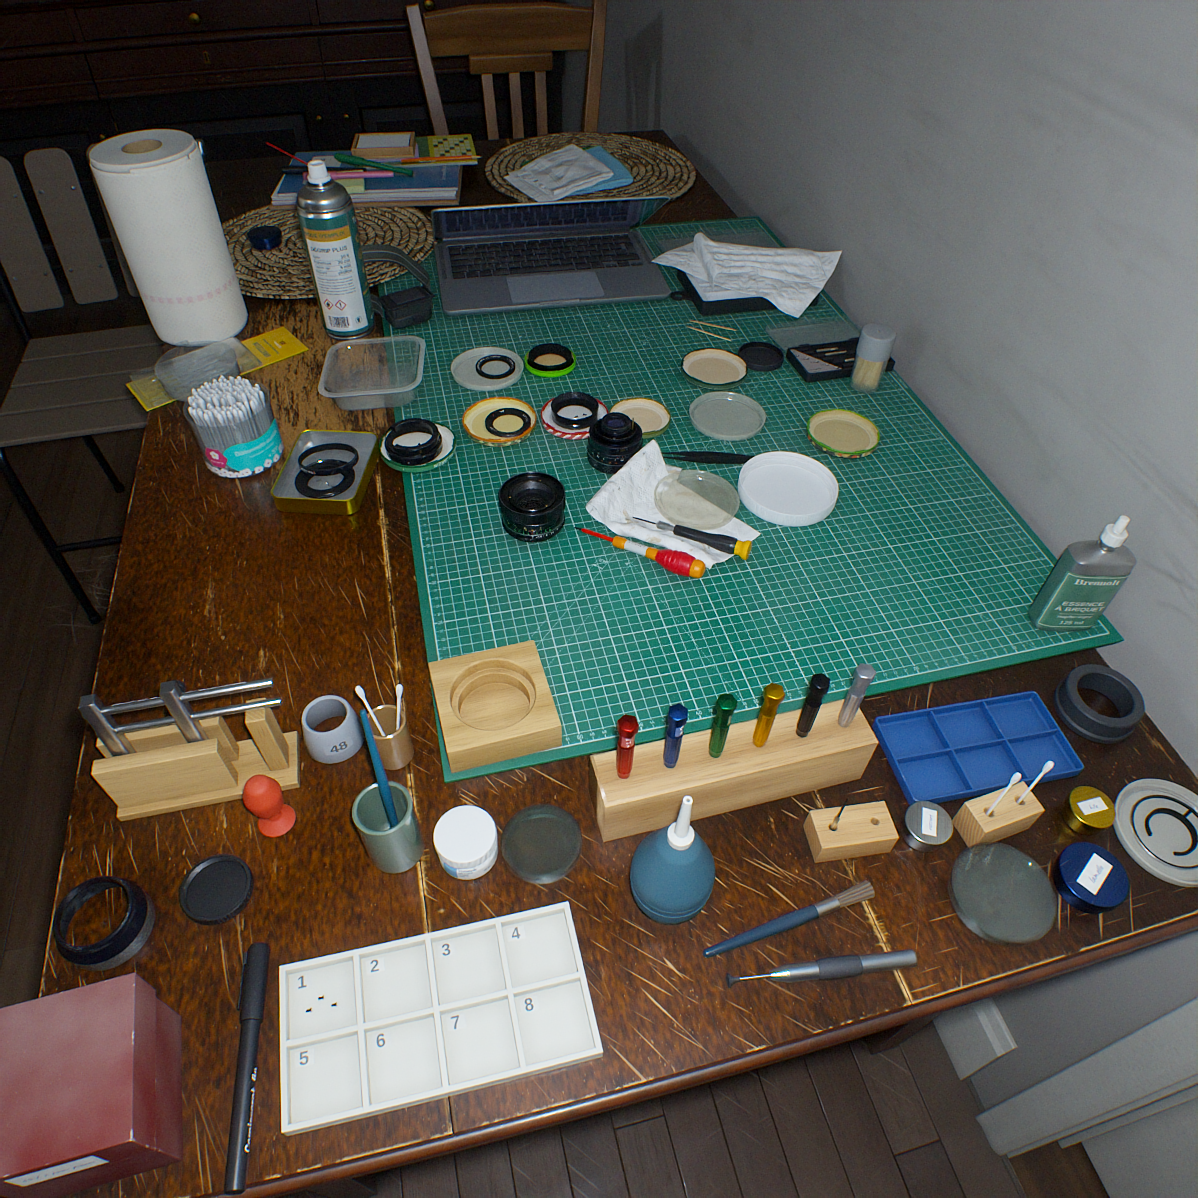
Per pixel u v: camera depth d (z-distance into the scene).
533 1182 1.065
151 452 0.890
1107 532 0.670
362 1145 0.467
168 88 2.224
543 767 0.641
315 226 0.938
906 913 0.570
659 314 1.109
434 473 0.872
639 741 0.656
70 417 1.413
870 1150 1.098
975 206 0.864
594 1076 0.496
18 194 1.444
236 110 2.358
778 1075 1.160
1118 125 0.672
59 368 1.515
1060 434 0.804
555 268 1.166
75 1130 0.400
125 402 1.445
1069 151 0.728
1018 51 0.762
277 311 1.098
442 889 0.573
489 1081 0.482
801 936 0.557
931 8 0.869
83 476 2.001
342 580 0.769
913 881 0.586
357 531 0.814
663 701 0.683
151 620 0.729
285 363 1.013
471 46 1.531
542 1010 0.519
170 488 0.850
